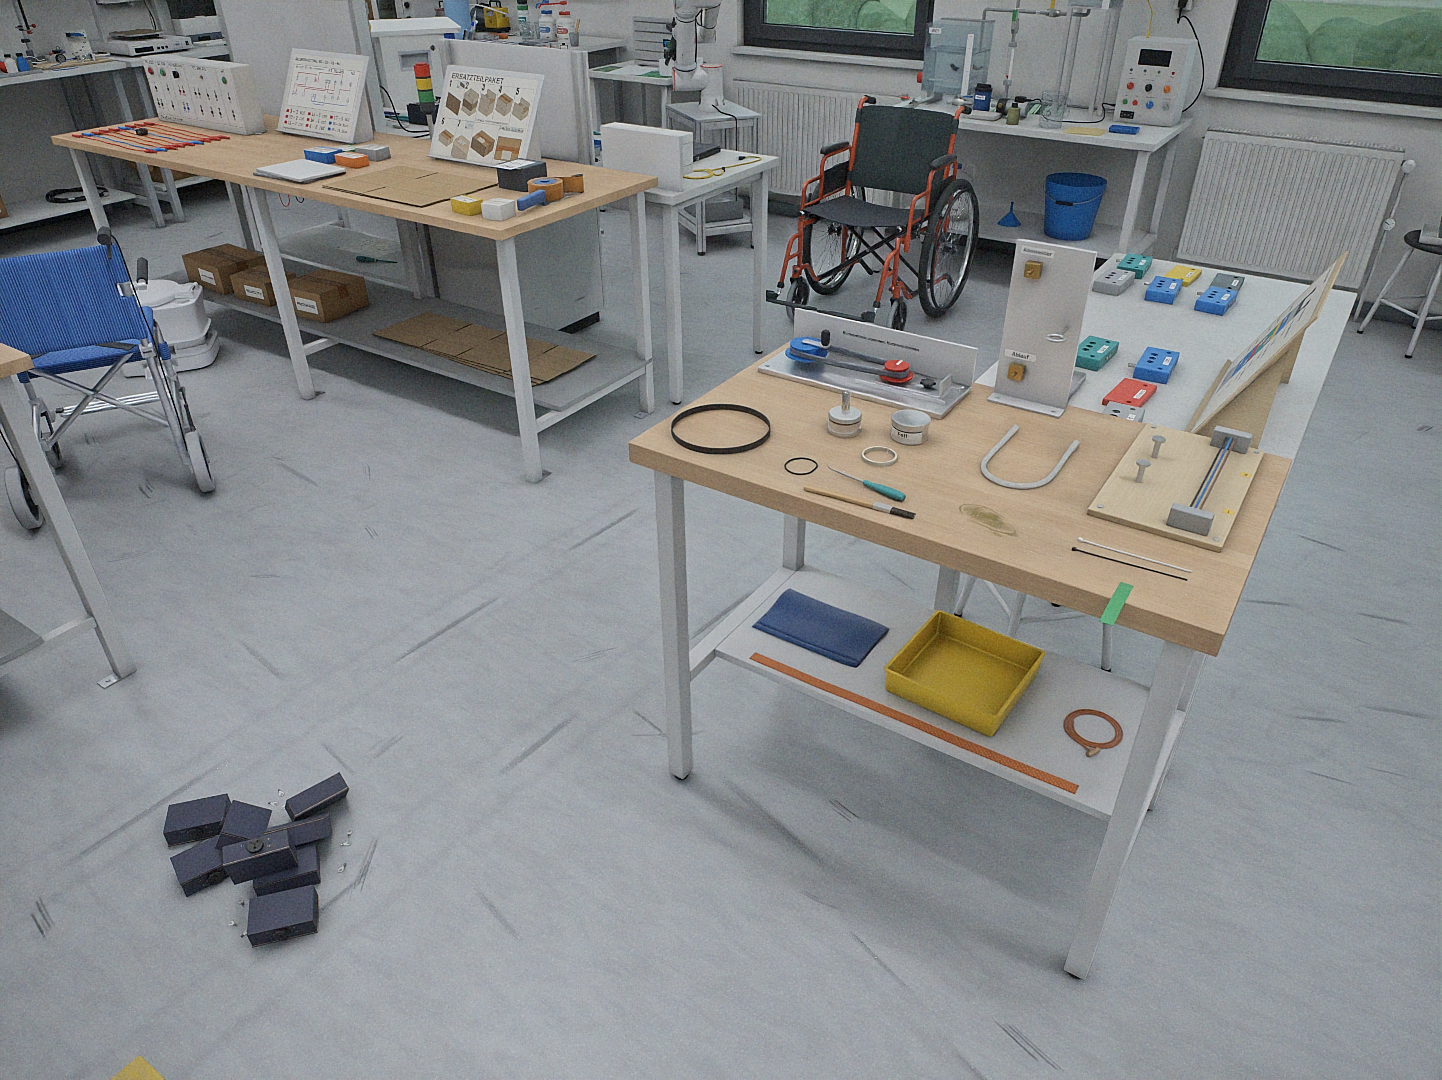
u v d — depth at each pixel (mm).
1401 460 3478
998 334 4459
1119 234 4884
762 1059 1705
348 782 2236
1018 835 2107
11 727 2383
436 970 1847
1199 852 2067
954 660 2116
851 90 5375
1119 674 2536
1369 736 2347
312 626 2710
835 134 5533
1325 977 1827
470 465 3462
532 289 4169
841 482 1651
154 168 6067
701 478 1714
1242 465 1672
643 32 5751
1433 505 3224
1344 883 2000
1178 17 4501
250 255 4351
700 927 1923
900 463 1705
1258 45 4453
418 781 2239
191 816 2099
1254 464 1675
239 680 2525
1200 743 2331
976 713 1917
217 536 3087
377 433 3667
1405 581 2871
